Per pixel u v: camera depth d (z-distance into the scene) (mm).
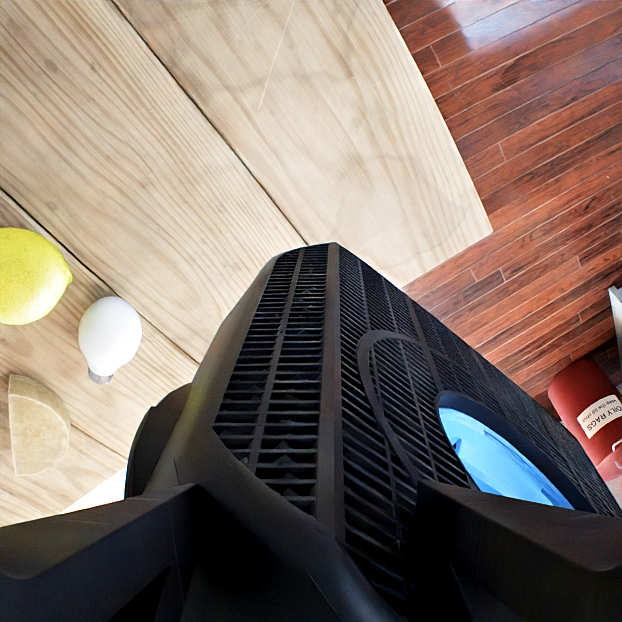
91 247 431
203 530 92
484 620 74
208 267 490
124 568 62
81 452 600
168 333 527
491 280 1707
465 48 1122
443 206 524
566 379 2168
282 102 399
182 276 487
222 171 427
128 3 301
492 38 1116
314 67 385
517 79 1216
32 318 388
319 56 379
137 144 382
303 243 507
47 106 330
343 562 75
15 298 361
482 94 1227
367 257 541
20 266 355
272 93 391
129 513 70
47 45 301
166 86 356
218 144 408
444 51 1116
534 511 71
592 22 1133
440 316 1752
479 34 1102
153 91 355
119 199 410
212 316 531
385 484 102
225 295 519
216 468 94
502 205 1504
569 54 1190
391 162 471
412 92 425
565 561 51
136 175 401
